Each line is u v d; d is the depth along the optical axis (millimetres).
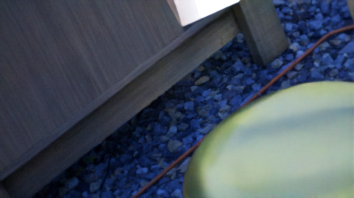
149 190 1794
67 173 1971
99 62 1703
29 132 1645
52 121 1670
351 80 1835
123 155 1941
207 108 1962
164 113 2022
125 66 1742
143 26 1745
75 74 1677
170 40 1793
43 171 1764
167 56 1884
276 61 2001
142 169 1855
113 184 1857
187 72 1926
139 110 1872
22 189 1744
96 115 1810
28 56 1607
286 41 2029
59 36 1637
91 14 1667
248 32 1966
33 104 1637
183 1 68
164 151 1893
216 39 1953
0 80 1584
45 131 1666
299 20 2143
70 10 1638
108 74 1722
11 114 1613
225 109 1930
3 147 1619
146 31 1752
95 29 1680
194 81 2098
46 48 1626
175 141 1897
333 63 1912
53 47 1634
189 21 72
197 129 1910
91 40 1681
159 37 1775
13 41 1581
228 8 1953
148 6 1741
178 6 68
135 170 1865
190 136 1890
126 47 1733
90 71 1696
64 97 1674
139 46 1751
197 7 70
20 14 1577
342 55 1922
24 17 1583
